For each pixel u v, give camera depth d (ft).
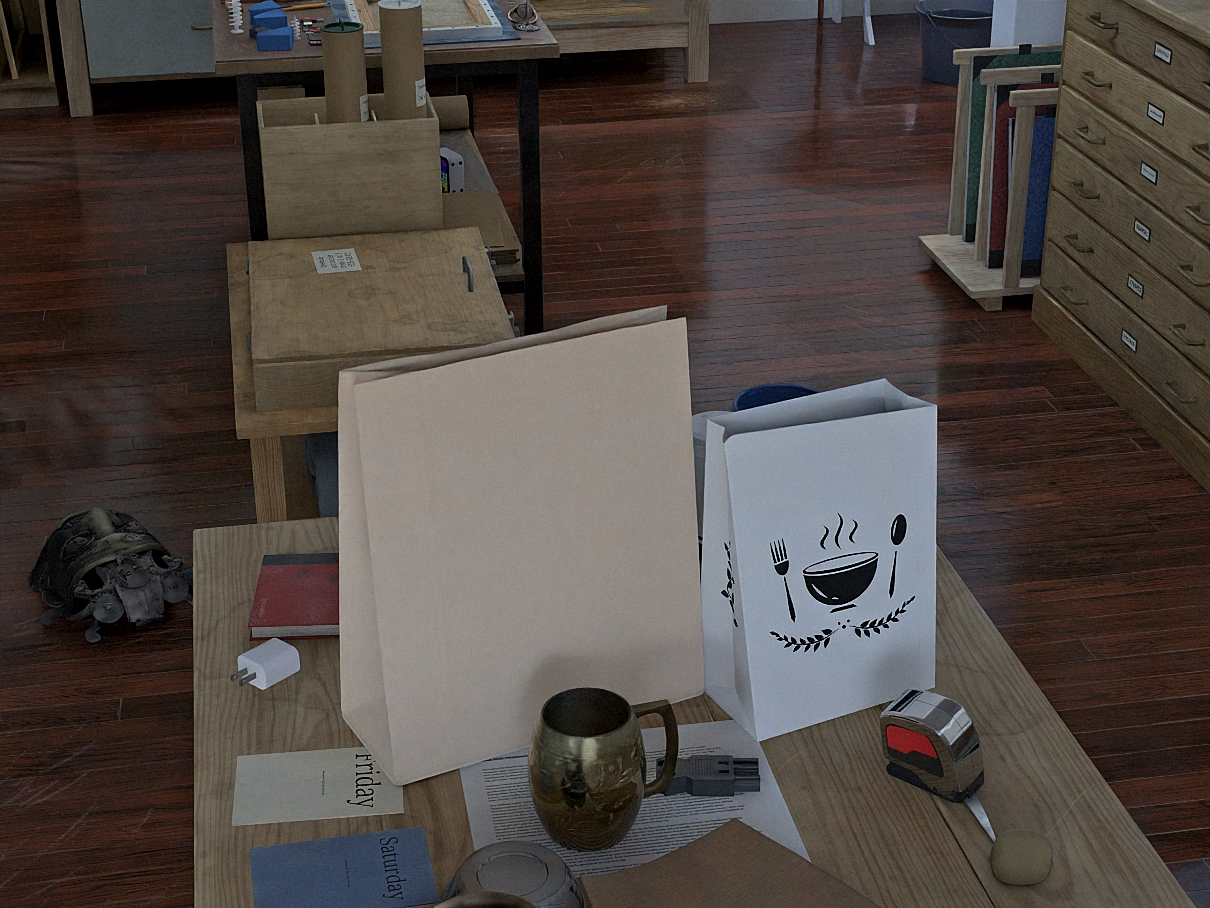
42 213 18.071
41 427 13.941
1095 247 14.346
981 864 5.496
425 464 5.586
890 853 5.542
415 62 12.487
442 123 17.393
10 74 21.252
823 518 5.954
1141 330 13.718
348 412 5.579
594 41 21.516
